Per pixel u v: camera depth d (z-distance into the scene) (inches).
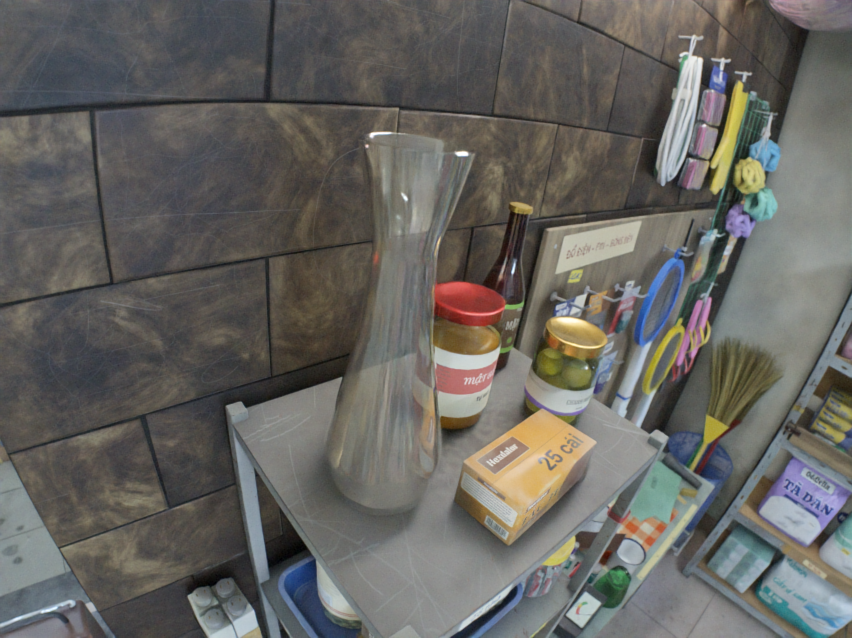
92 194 13.31
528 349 34.14
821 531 63.72
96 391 16.07
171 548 21.78
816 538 62.39
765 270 70.60
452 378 19.50
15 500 71.50
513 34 21.22
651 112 32.98
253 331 19.69
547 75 24.02
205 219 16.20
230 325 18.83
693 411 86.43
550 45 23.13
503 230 27.50
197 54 13.41
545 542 16.08
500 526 15.83
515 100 23.36
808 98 58.14
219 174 15.80
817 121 58.08
